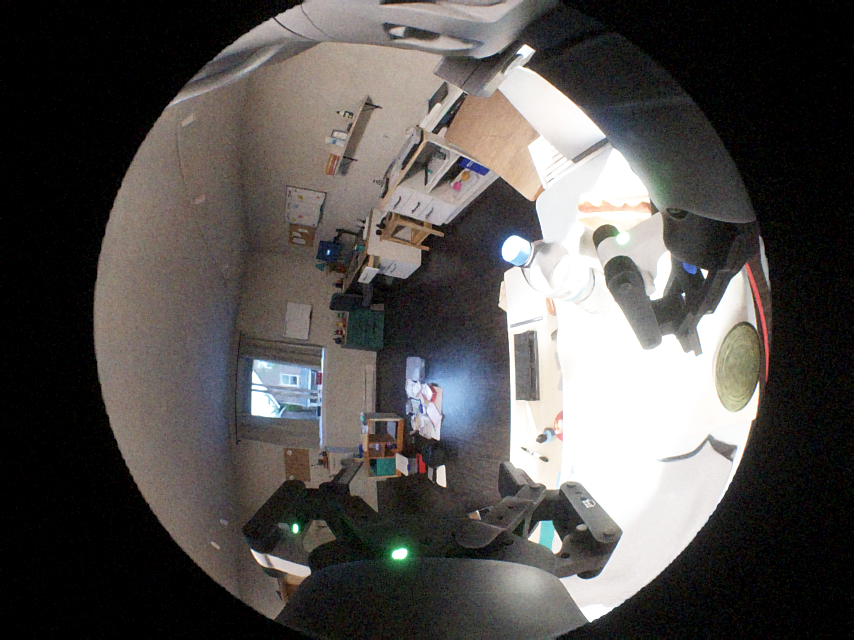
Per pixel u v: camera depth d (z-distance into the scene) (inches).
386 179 89.23
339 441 144.89
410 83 55.84
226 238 87.35
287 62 36.86
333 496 3.70
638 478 8.23
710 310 2.08
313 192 102.80
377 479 129.02
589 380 13.14
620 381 11.29
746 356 2.78
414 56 45.39
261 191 95.02
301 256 160.17
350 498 3.45
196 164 38.33
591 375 13.09
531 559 2.01
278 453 123.43
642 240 2.35
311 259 163.77
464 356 85.04
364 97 59.65
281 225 124.22
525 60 42.95
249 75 34.48
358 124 70.80
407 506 105.21
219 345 99.17
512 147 29.97
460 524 3.13
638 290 2.59
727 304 5.56
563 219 16.06
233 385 120.06
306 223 125.31
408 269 122.70
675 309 3.07
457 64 2.96
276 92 47.76
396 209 94.90
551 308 35.36
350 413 153.37
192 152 32.66
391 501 122.81
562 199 16.13
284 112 57.71
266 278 145.25
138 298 26.78
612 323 12.31
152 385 33.43
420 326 117.19
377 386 162.00
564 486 3.84
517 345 38.90
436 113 54.97
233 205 83.95
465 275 90.74
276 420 127.34
